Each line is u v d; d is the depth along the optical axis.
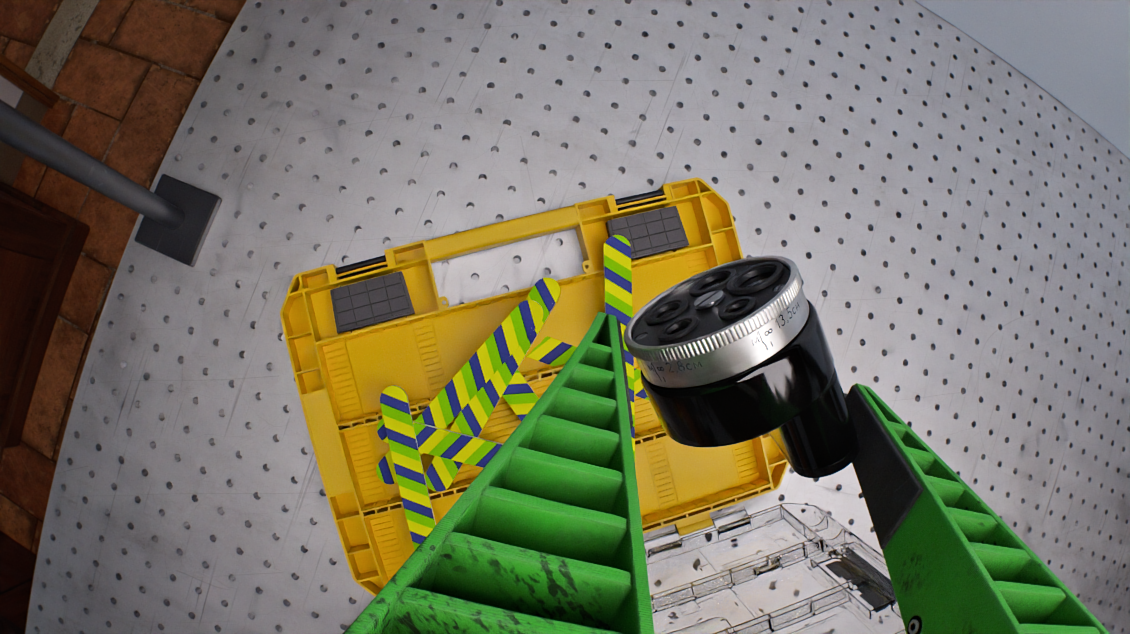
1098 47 0.552
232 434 0.531
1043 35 0.586
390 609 0.069
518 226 0.547
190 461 0.525
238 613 0.523
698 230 0.589
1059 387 0.647
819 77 0.621
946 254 0.631
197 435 0.527
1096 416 0.655
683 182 0.566
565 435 0.113
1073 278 0.658
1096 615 0.647
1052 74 0.634
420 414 0.551
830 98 0.624
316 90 0.555
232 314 0.537
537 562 0.082
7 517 1.139
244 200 0.542
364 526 0.520
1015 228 0.647
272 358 0.540
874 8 0.643
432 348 0.555
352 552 0.518
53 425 1.172
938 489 0.131
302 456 0.539
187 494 0.522
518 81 0.580
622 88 0.592
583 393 0.124
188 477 0.523
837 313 0.610
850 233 0.616
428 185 0.565
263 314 0.540
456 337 0.558
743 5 0.614
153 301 0.526
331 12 0.560
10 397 1.096
